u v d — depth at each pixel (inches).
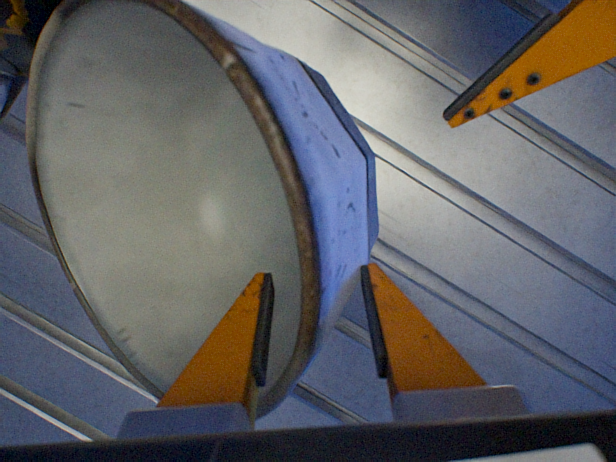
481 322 8.22
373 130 7.71
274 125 2.79
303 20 7.43
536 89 3.71
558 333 8.14
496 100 3.87
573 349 8.18
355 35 7.43
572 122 7.50
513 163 7.66
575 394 8.32
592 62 3.47
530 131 8.01
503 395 2.69
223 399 2.97
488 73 3.84
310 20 7.43
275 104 2.91
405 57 7.90
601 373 8.23
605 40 3.37
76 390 8.82
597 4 3.27
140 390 8.79
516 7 7.67
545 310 8.08
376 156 7.76
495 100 3.88
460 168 7.72
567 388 8.31
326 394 8.57
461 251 7.97
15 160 8.08
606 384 8.75
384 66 7.49
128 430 2.75
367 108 7.62
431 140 7.66
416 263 8.09
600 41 3.38
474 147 7.65
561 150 8.04
